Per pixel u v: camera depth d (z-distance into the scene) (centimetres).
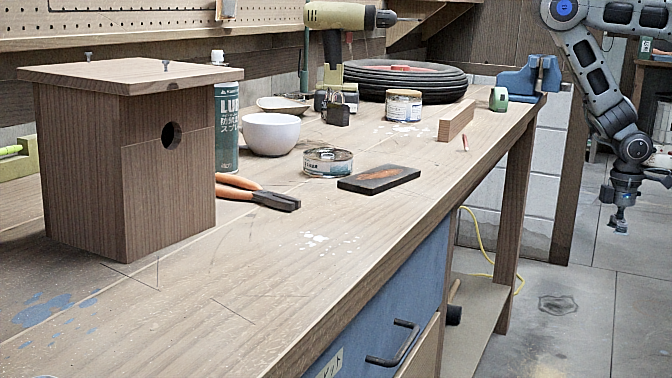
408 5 229.1
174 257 66.0
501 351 213.9
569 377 200.3
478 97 185.8
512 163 208.2
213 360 47.9
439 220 91.3
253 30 144.1
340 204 85.1
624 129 134.4
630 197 138.0
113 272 61.9
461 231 301.4
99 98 60.4
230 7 129.3
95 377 45.1
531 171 282.0
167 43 124.0
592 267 286.2
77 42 98.1
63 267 62.5
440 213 91.2
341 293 59.7
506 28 271.3
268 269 64.2
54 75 60.8
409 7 229.2
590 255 300.0
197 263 64.8
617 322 236.8
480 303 205.3
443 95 167.6
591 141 473.3
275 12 153.0
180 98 66.3
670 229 340.4
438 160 110.7
